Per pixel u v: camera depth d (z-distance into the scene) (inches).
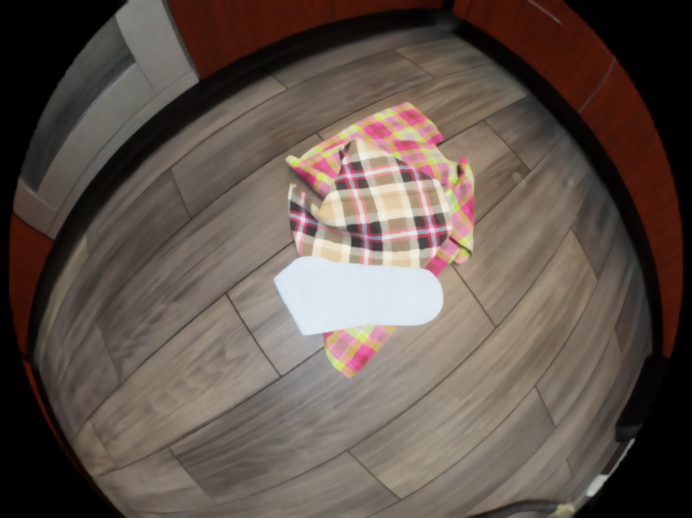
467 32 21.58
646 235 13.78
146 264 15.55
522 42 14.67
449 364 14.32
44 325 13.57
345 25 20.15
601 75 8.27
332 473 12.69
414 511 11.73
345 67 19.69
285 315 14.95
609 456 9.63
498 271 15.58
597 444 11.22
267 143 17.58
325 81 19.17
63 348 13.36
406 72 19.67
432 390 13.97
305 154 17.25
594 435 11.72
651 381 8.06
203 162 17.33
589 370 13.65
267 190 16.70
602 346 14.04
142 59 8.95
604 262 15.79
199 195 16.69
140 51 8.18
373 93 18.82
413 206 15.19
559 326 14.66
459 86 19.49
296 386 14.04
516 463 12.26
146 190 17.01
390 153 16.81
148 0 4.09
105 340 14.09
